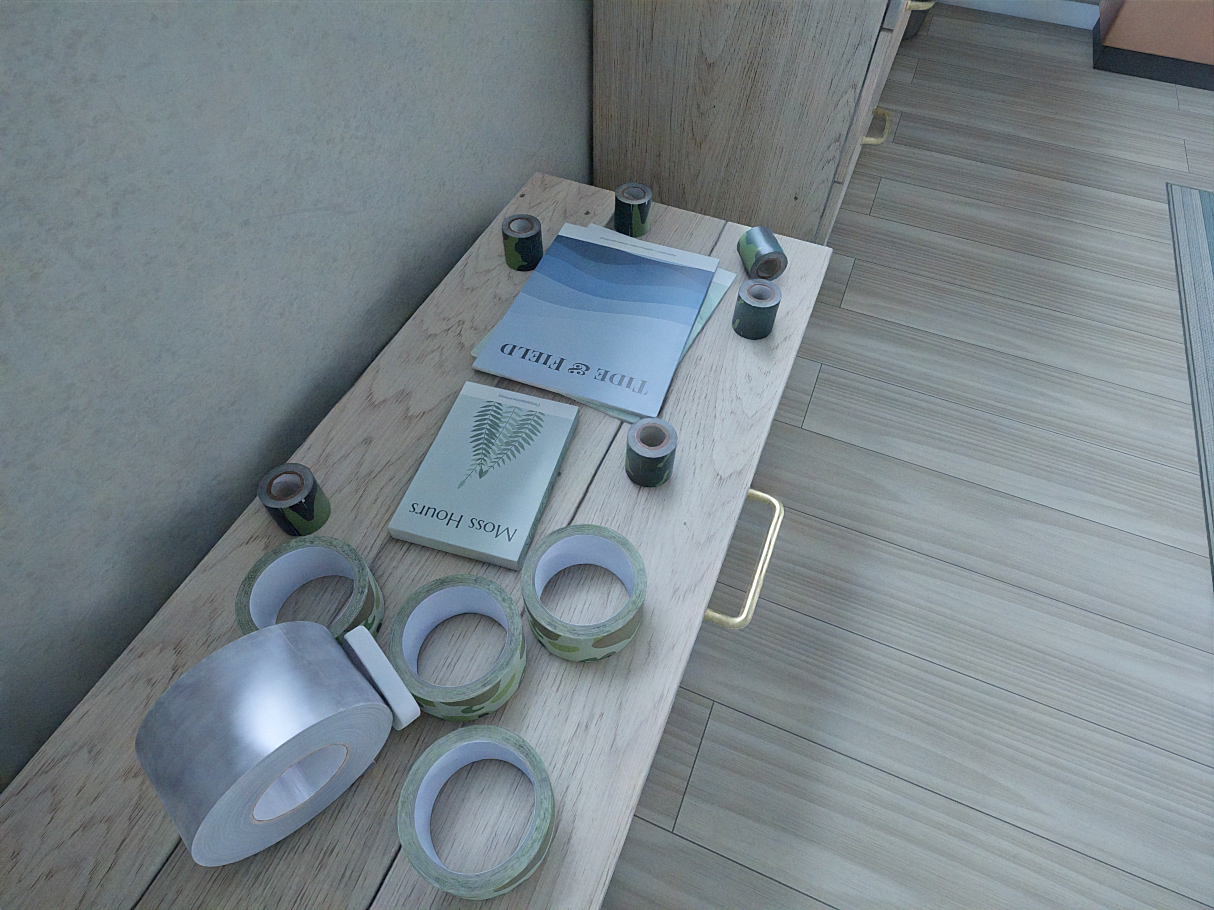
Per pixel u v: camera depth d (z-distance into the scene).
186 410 0.624
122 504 0.593
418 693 0.502
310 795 0.474
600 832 0.498
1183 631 1.086
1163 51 2.095
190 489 0.659
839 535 1.176
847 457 1.274
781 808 0.925
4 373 0.470
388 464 0.684
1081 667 1.048
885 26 0.966
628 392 0.731
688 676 1.028
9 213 0.442
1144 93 2.122
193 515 0.674
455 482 0.649
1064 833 0.914
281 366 0.721
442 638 0.580
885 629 1.078
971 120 2.004
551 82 1.079
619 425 0.722
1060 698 1.020
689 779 0.944
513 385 0.749
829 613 1.091
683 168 1.249
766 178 1.202
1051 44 2.309
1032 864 0.893
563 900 0.473
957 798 0.937
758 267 0.834
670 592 0.609
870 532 1.180
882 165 1.854
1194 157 1.910
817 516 1.197
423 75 0.783
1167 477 1.262
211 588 0.603
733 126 1.155
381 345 0.879
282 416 0.748
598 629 0.533
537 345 0.769
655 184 1.297
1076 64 2.227
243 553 0.623
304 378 0.761
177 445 0.628
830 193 1.180
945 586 1.123
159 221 0.540
